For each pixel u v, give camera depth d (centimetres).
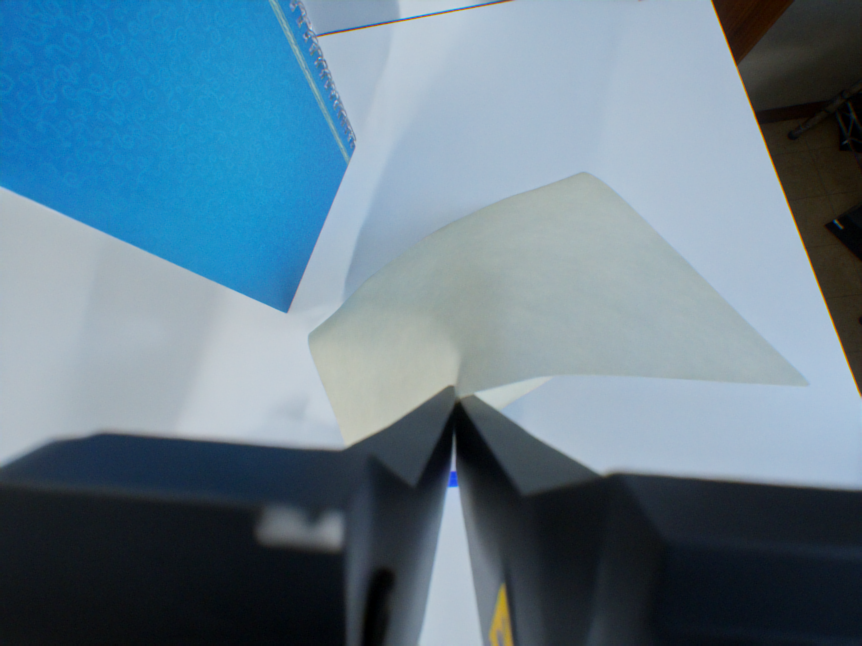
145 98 13.1
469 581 22.7
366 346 18.1
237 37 16.0
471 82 30.5
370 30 32.6
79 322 29.0
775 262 25.2
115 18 11.5
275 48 18.4
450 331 11.6
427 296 14.8
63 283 29.9
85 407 27.4
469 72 30.7
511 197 21.0
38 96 10.3
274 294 25.1
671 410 23.8
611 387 24.4
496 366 8.7
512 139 29.0
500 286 12.0
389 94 31.0
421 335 13.8
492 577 5.5
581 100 29.2
